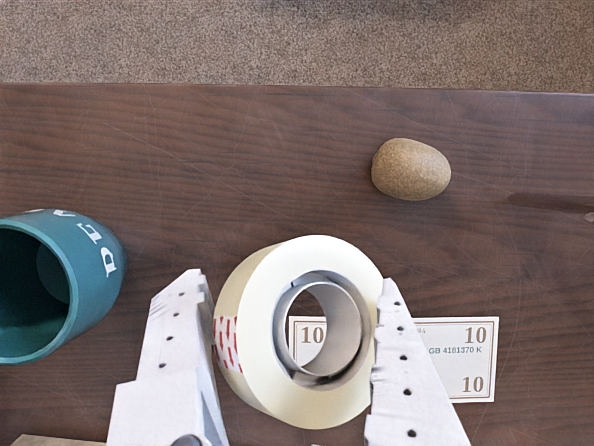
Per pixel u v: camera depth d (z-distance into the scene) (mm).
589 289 321
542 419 330
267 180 312
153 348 114
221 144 310
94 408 326
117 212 313
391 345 107
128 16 993
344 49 1004
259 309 118
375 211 315
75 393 325
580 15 1002
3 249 279
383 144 287
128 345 322
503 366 326
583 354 326
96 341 322
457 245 318
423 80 1012
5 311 274
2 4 988
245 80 1009
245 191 313
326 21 998
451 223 316
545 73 1013
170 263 317
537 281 320
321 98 308
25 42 996
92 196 312
